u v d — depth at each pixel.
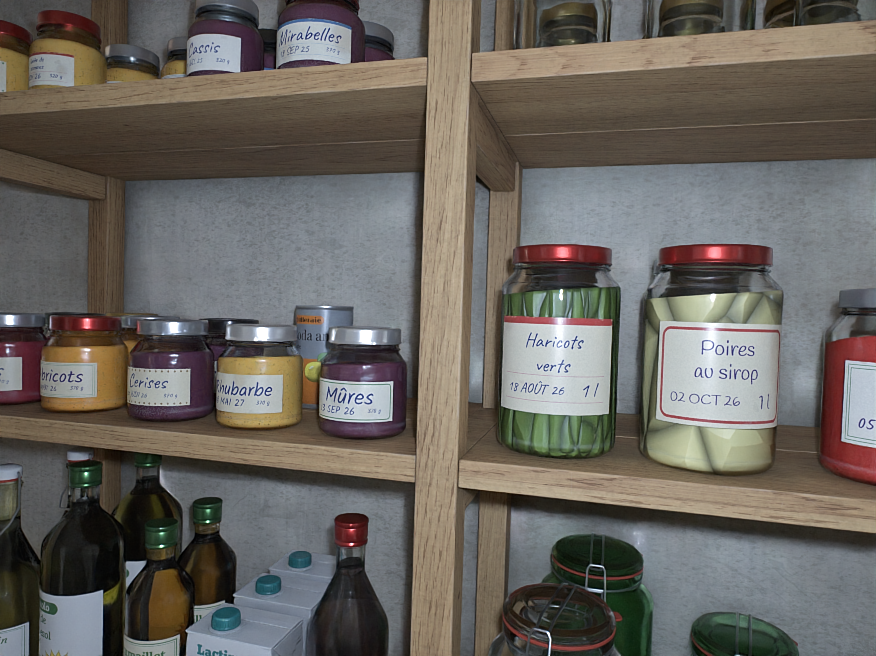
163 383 0.583
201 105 0.545
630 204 0.726
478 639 0.747
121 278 0.909
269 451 0.522
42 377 0.623
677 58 0.429
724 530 0.707
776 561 0.693
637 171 0.723
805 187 0.677
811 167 0.675
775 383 0.459
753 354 0.446
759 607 0.699
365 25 0.627
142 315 0.763
